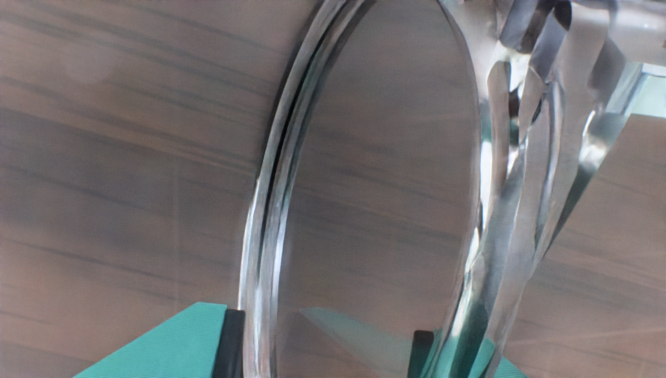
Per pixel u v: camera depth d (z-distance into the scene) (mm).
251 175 126
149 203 127
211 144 124
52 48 115
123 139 122
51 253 129
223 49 117
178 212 128
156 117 121
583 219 136
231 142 124
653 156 133
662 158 133
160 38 116
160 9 114
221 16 115
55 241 128
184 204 127
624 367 151
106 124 120
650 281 144
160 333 109
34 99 118
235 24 116
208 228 130
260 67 119
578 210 136
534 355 148
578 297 143
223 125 122
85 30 114
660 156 133
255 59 119
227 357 109
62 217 126
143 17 114
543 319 145
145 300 134
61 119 119
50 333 135
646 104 77
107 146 122
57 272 130
